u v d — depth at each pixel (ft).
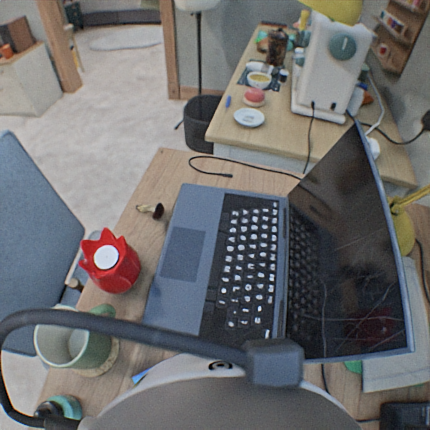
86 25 12.779
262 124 2.226
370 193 0.898
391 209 1.406
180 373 0.168
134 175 5.147
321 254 1.097
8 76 5.404
